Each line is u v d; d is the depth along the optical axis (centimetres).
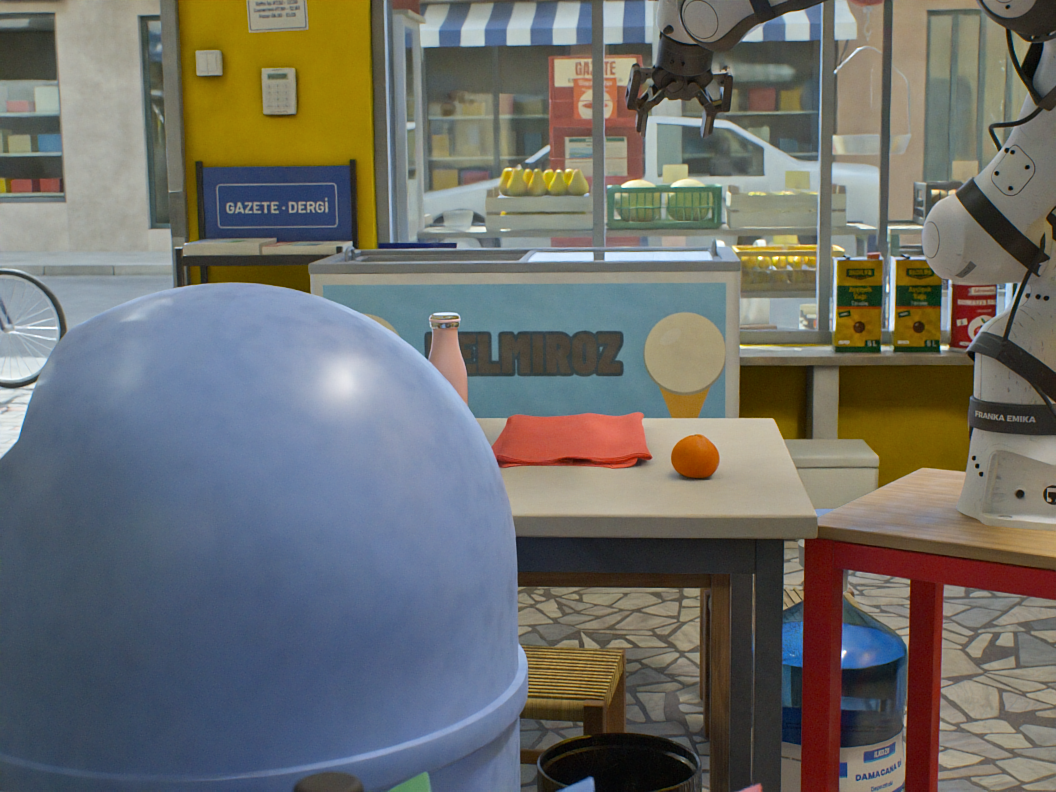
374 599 111.2
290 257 510.6
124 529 107.8
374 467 113.1
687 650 375.3
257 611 107.8
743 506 182.9
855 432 535.4
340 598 109.8
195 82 533.8
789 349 524.3
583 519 180.3
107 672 108.0
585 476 200.5
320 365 116.0
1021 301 193.6
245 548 107.8
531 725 327.8
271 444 110.5
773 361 508.8
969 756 308.4
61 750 110.1
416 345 449.9
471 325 447.8
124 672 107.8
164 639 107.2
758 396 536.0
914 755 225.8
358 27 526.8
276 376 113.8
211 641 107.4
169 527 107.6
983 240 184.0
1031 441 188.8
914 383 531.3
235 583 107.5
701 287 441.2
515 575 127.6
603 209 536.3
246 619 107.6
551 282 444.2
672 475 200.4
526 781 299.0
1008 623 392.8
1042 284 190.2
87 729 109.1
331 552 109.7
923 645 222.8
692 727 325.6
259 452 110.0
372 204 535.7
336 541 110.0
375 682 111.9
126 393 112.3
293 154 535.1
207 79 533.3
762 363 509.1
